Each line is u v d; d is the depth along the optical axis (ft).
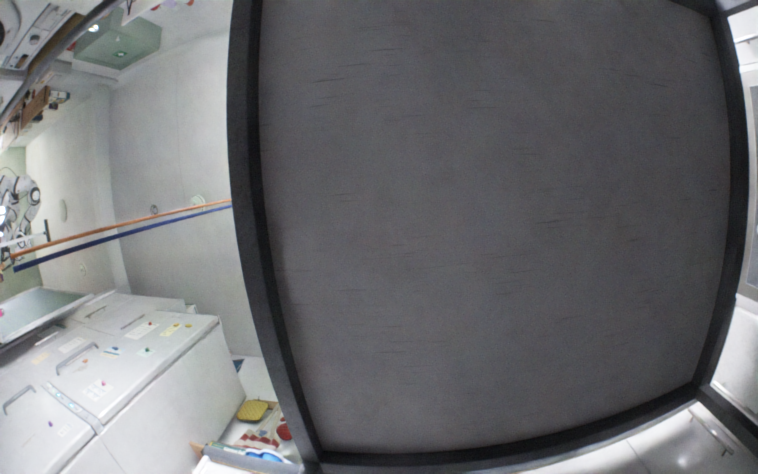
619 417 1.661
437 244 1.508
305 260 1.512
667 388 1.708
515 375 1.624
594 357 1.624
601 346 1.614
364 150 1.443
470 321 1.567
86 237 6.585
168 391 3.098
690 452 1.375
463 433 1.686
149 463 2.092
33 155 6.038
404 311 1.554
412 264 1.520
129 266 6.723
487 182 1.470
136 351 3.254
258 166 1.410
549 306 1.564
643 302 1.581
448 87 1.407
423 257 1.516
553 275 1.540
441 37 1.371
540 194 1.481
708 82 1.387
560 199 1.485
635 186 1.480
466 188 1.473
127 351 3.185
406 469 1.586
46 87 3.582
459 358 1.598
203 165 6.381
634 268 1.547
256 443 3.888
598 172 1.468
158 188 6.429
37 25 0.888
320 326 1.563
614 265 1.540
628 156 1.457
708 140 1.443
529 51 1.382
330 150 1.441
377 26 1.359
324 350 1.585
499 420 1.675
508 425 1.684
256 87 1.362
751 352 1.415
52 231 6.532
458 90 1.409
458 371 1.611
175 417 3.029
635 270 1.549
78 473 0.868
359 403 1.639
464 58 1.387
